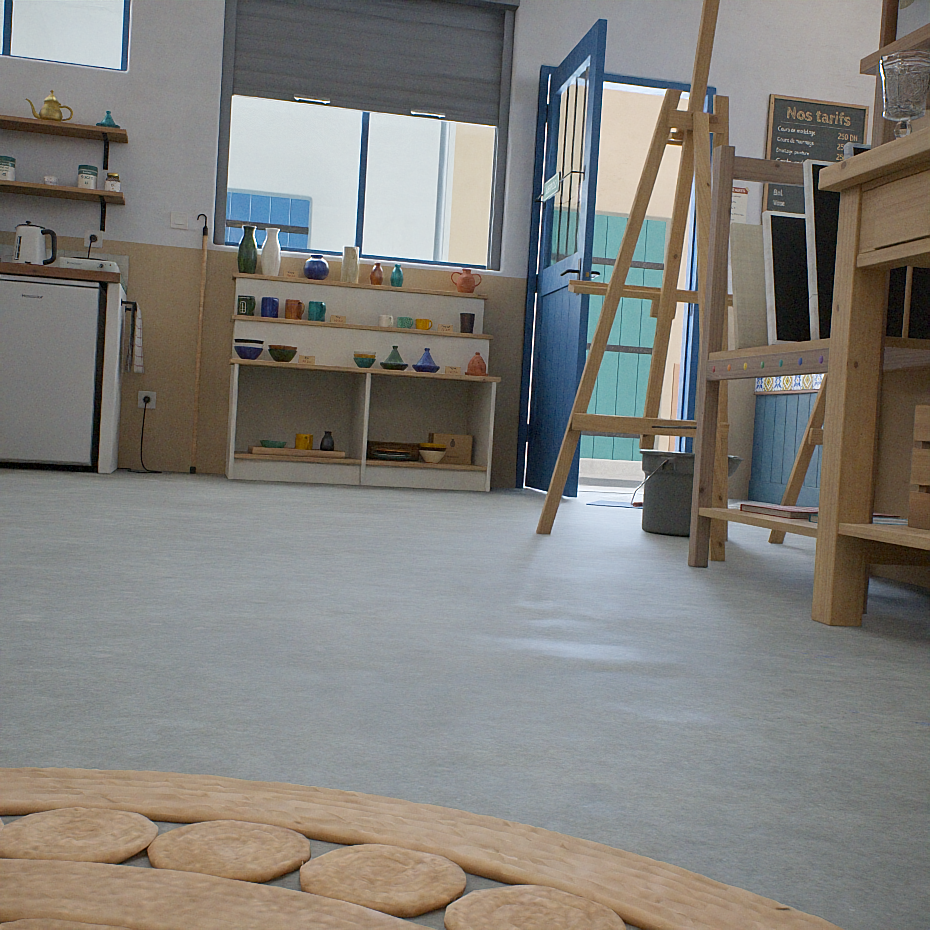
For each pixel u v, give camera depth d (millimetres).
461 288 6144
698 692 1362
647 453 3711
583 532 3601
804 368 2316
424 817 839
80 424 5283
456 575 2330
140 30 5846
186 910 659
